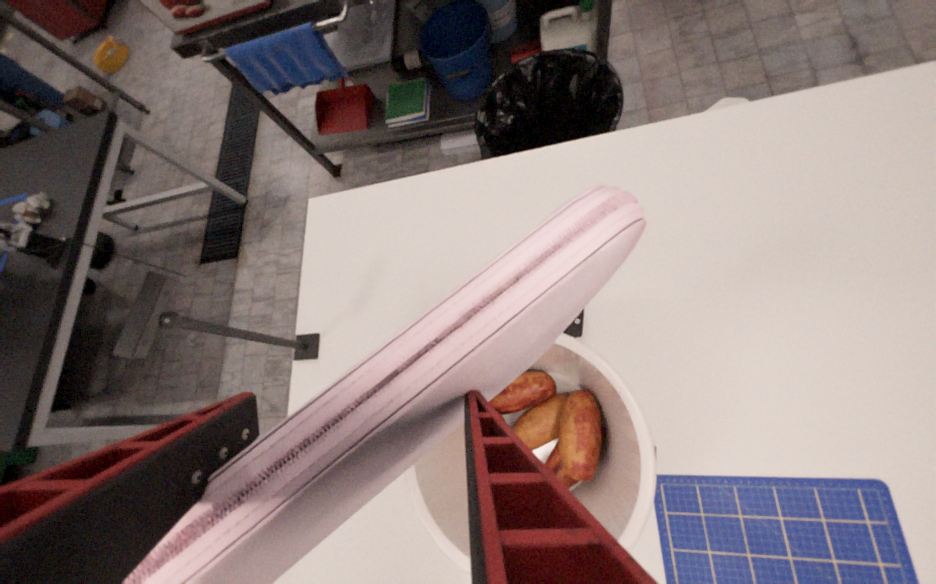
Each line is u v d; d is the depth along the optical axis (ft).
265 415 5.756
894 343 1.730
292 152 7.119
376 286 2.667
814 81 4.614
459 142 5.806
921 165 1.878
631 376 2.024
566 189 2.422
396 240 2.718
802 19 4.858
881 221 1.867
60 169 4.964
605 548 0.166
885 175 1.913
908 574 1.523
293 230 6.587
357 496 0.445
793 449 1.740
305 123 7.223
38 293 4.372
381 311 2.601
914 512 1.569
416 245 2.655
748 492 1.743
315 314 2.764
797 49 4.777
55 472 0.228
